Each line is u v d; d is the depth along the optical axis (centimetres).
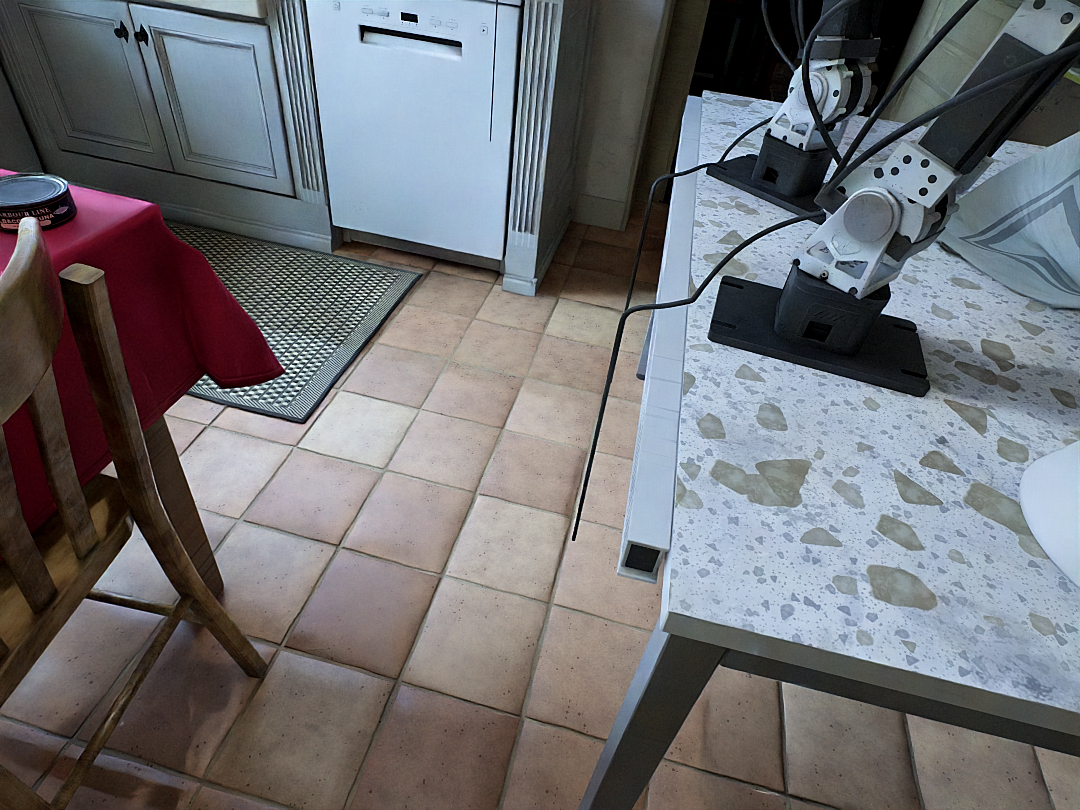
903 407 58.7
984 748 112.3
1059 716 38.5
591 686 113.6
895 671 39.1
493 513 140.7
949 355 66.2
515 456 154.6
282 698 106.9
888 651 39.6
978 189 89.7
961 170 50.3
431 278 212.5
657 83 237.2
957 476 52.3
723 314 65.9
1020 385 63.3
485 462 152.0
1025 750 112.7
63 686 104.9
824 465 51.8
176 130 203.3
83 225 70.6
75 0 184.1
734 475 49.9
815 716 113.5
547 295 212.5
